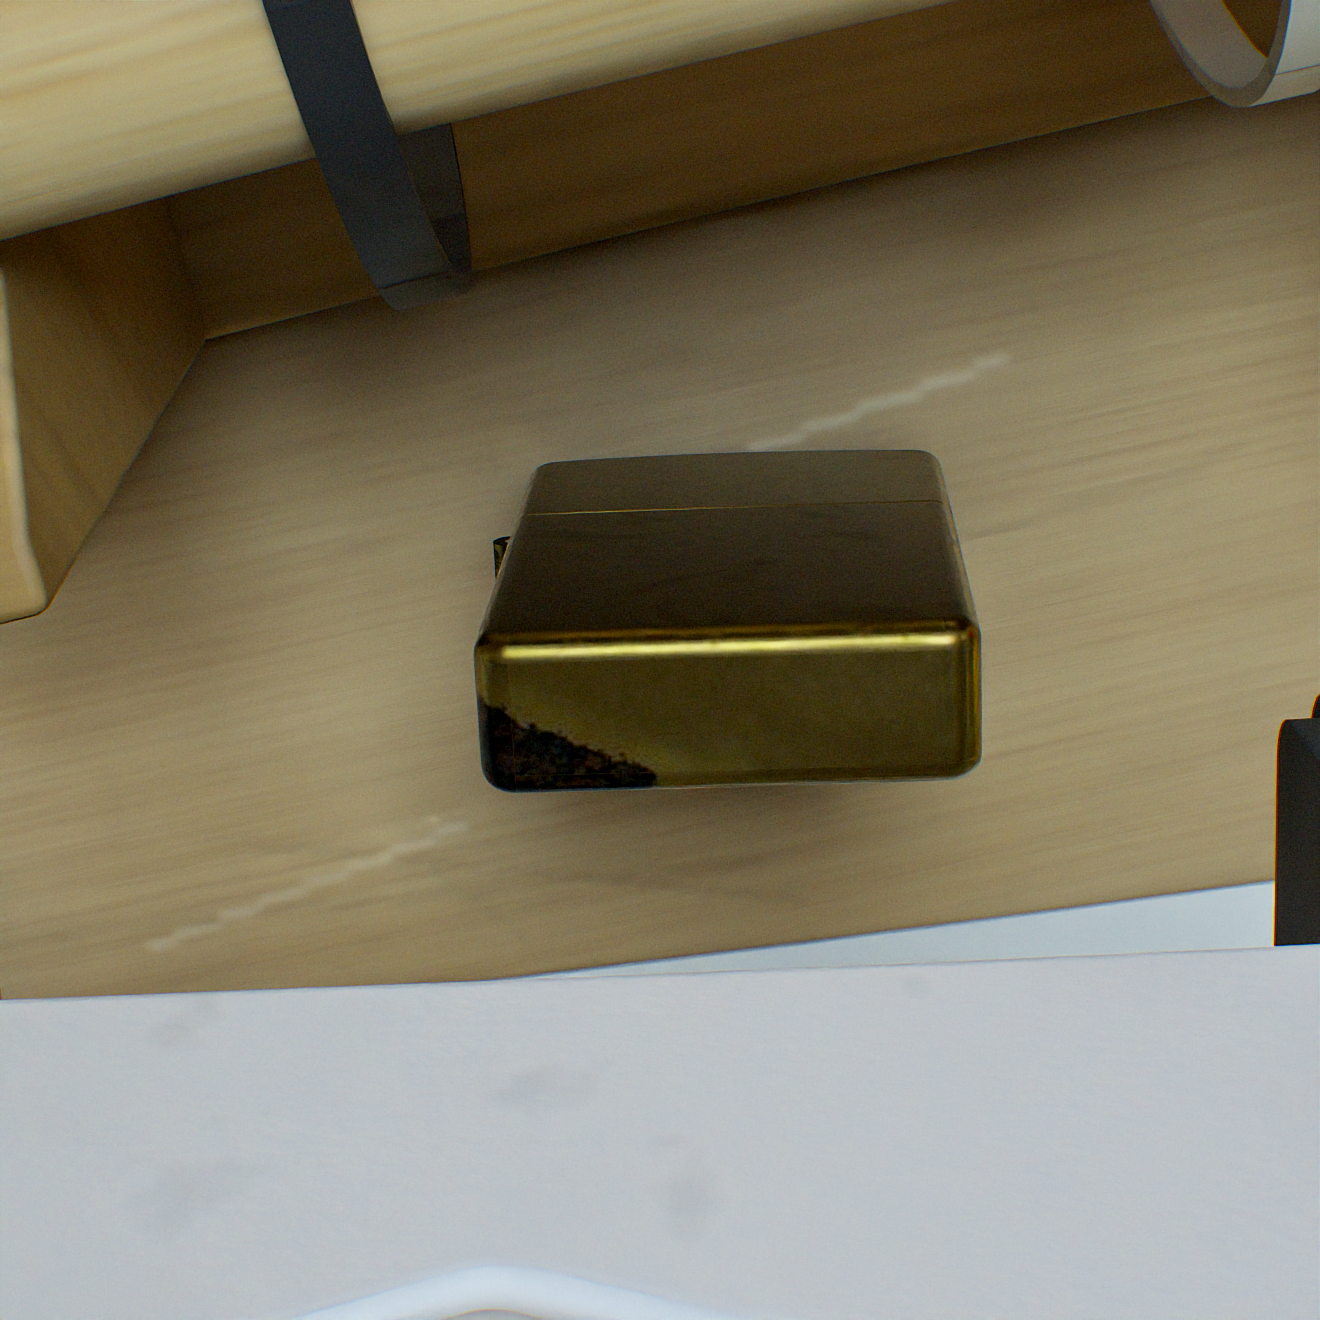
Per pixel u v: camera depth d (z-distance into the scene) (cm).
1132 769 26.9
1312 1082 6.4
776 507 23.6
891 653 20.3
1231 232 25.2
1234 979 7.1
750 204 25.0
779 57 23.6
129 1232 5.9
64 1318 5.5
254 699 26.3
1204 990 7.0
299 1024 7.1
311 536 25.8
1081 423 25.8
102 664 26.1
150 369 21.2
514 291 25.1
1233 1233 5.6
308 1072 6.7
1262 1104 6.3
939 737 20.5
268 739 26.4
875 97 23.7
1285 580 26.3
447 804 26.7
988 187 25.0
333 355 25.3
